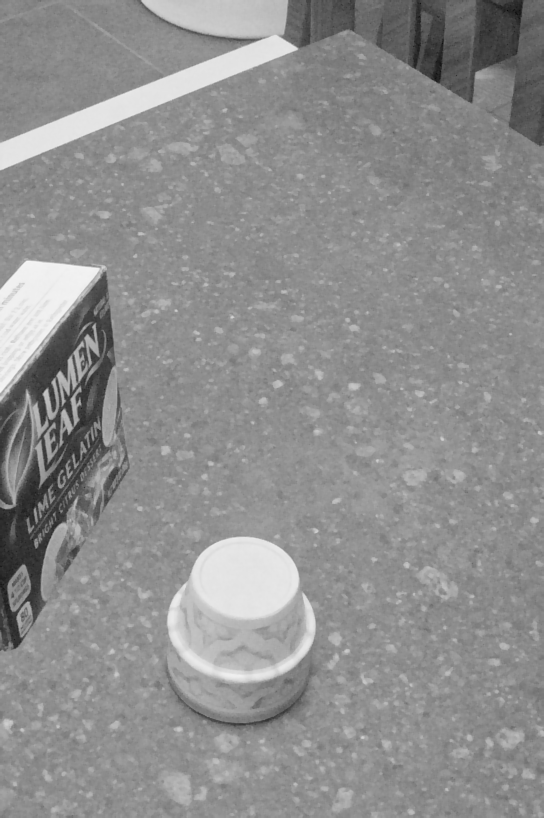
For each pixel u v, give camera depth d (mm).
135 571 757
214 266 939
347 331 903
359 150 1045
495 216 1000
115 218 968
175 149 1030
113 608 739
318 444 832
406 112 1085
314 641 733
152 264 936
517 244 979
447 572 771
